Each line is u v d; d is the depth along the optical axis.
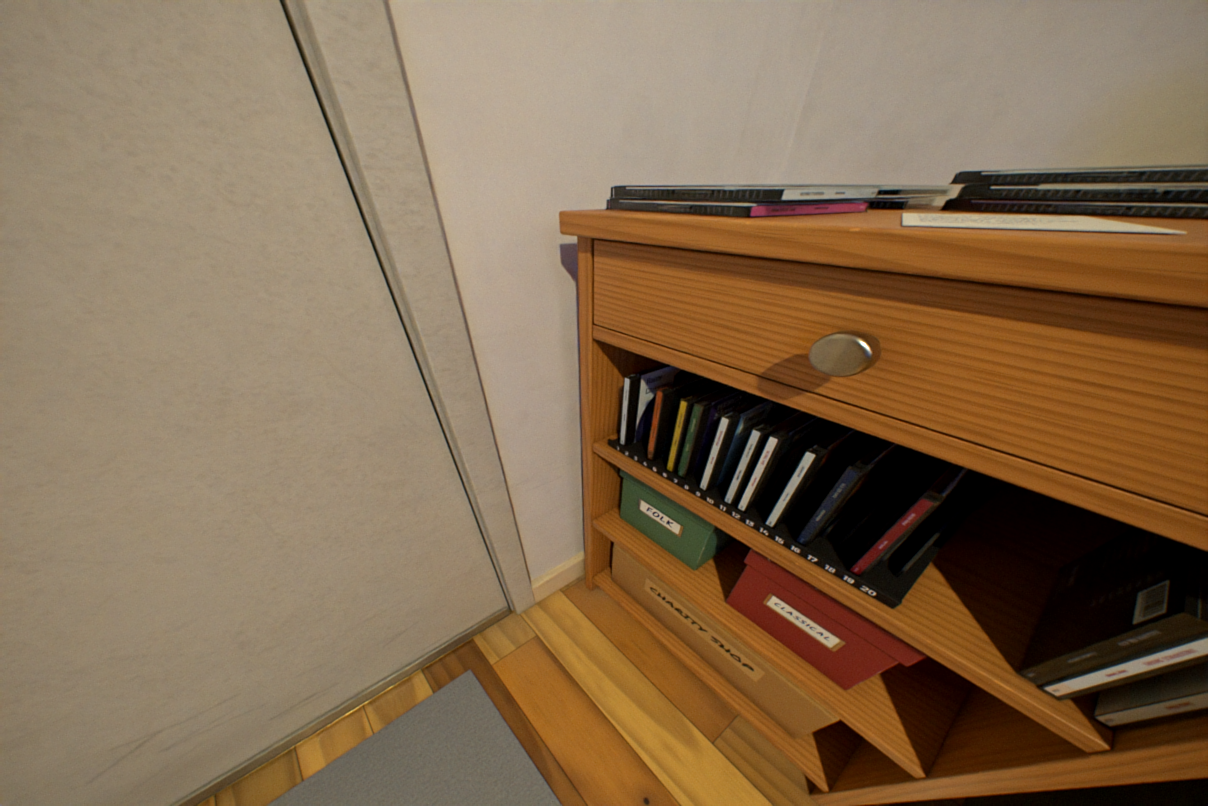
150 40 0.186
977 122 0.371
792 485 0.321
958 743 0.353
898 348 0.205
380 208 0.264
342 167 0.259
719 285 0.262
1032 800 0.383
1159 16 0.287
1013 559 0.342
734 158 0.442
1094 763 0.235
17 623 0.290
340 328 0.304
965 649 0.276
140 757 0.431
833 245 0.193
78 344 0.228
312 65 0.219
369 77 0.225
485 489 0.493
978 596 0.311
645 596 0.679
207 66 0.199
